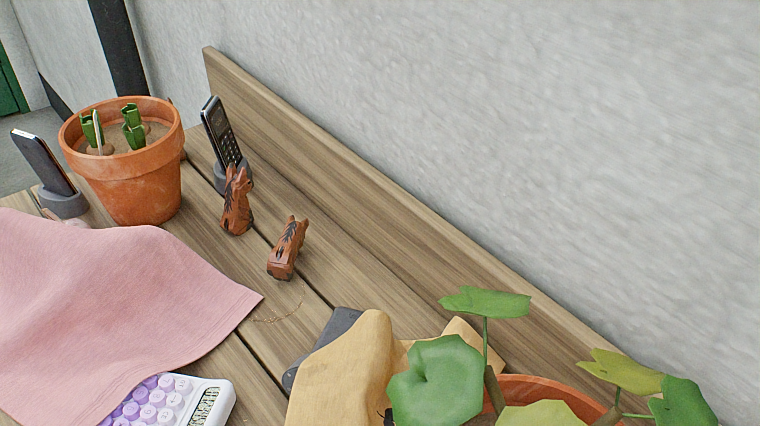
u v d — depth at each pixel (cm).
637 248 53.7
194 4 108.4
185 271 81.4
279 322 79.1
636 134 49.2
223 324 78.5
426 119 69.7
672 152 47.4
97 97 202.4
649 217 51.4
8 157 257.0
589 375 61.0
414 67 67.6
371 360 66.1
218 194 98.3
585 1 48.0
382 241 83.3
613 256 56.2
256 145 104.6
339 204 89.0
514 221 64.9
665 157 48.0
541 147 57.7
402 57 68.5
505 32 55.5
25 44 267.8
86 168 82.9
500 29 55.8
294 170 96.5
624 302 57.5
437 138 69.5
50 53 235.5
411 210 74.4
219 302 81.1
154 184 87.5
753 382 50.2
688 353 54.1
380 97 75.1
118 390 68.3
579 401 51.7
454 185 70.6
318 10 78.1
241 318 79.0
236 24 98.4
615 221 54.4
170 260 79.9
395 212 77.5
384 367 67.2
